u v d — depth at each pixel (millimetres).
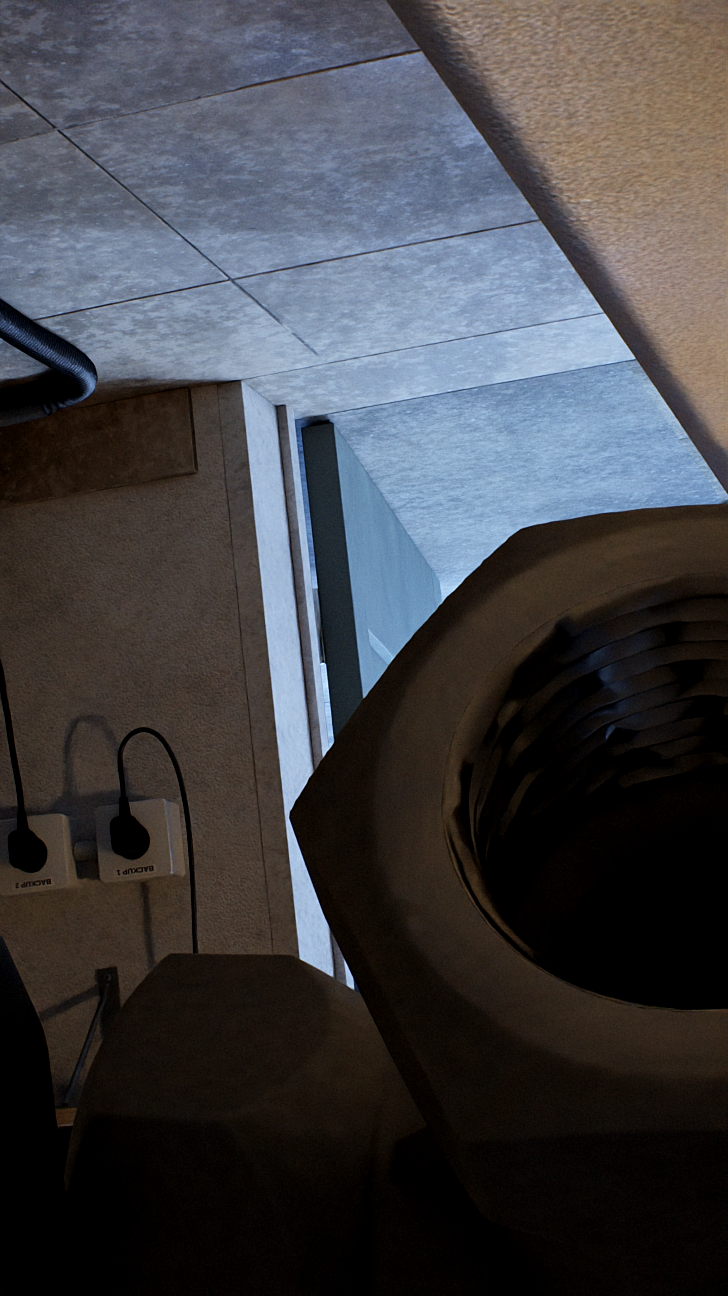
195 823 2780
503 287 2615
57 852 2772
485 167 2269
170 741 2803
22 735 2855
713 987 167
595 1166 124
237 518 2819
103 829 2760
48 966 2804
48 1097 172
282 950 2730
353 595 2997
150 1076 175
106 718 2828
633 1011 123
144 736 2812
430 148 2210
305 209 2330
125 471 2853
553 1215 129
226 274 2493
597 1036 122
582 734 145
